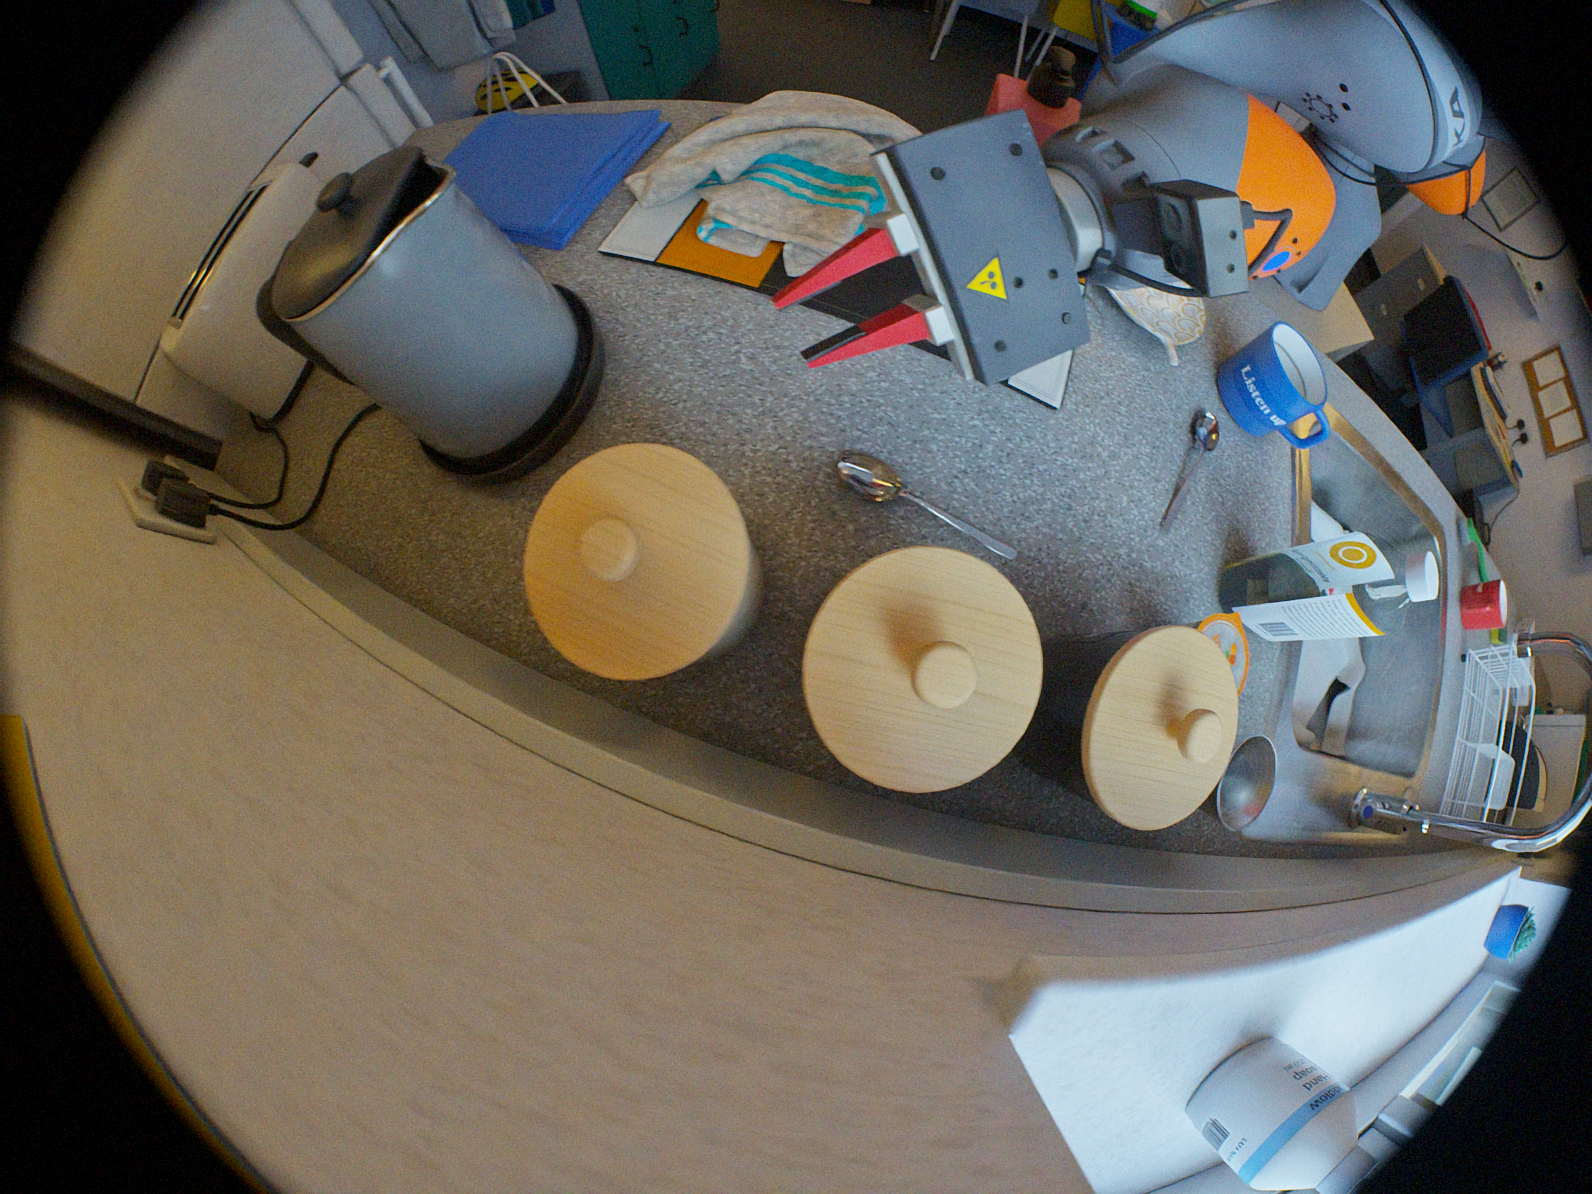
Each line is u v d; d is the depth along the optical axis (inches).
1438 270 28.77
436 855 4.51
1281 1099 2.05
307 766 4.34
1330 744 18.45
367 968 2.30
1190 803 7.78
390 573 13.36
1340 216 11.54
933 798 12.54
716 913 6.07
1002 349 8.79
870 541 13.49
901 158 6.46
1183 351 14.53
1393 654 16.37
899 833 9.96
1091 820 12.36
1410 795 11.30
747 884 7.26
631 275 14.74
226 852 2.09
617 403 14.06
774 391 14.08
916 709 8.09
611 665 8.22
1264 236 5.96
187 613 4.80
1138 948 6.74
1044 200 6.99
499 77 28.32
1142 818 7.77
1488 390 24.23
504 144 15.33
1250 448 14.03
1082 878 8.93
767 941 5.72
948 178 6.72
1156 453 13.92
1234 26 3.65
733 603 8.38
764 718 12.85
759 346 14.30
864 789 12.59
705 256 14.67
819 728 8.10
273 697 5.10
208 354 8.72
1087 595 13.28
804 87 60.87
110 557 3.36
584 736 9.54
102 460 5.33
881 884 8.63
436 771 6.45
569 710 10.83
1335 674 18.79
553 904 4.81
